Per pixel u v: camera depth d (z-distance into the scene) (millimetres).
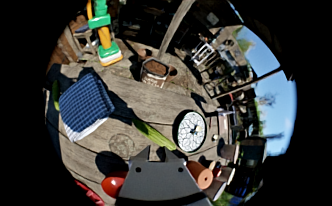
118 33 1071
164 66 765
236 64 2329
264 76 467
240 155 706
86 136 93
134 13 795
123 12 728
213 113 295
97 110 103
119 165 115
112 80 187
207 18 990
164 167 51
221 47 1886
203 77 2042
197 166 143
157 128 215
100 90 125
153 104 235
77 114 65
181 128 245
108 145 125
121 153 135
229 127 827
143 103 220
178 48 1996
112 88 181
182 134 239
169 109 258
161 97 258
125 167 121
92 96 102
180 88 1367
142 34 1459
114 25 722
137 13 959
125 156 137
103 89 150
